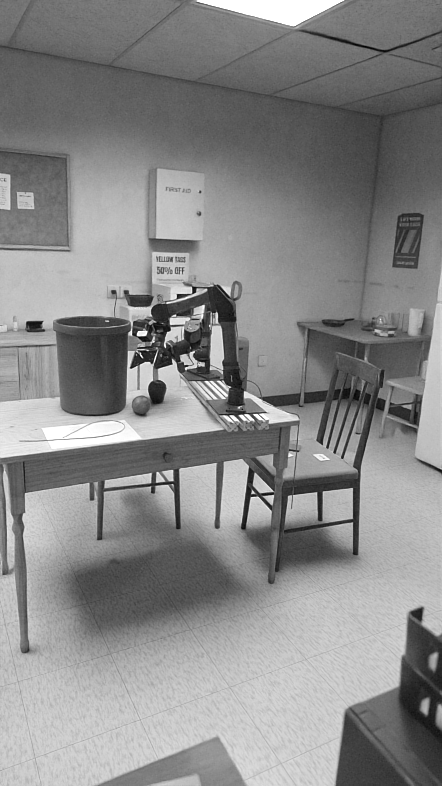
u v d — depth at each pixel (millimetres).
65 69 3535
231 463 3660
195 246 4233
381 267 4859
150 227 3995
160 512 2971
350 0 2487
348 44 3036
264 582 2408
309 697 1813
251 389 4793
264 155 4305
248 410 2127
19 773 1514
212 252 4309
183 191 3927
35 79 3473
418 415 4414
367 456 3892
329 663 1963
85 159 3722
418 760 629
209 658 1960
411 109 4417
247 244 4429
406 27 2787
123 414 2161
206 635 2072
